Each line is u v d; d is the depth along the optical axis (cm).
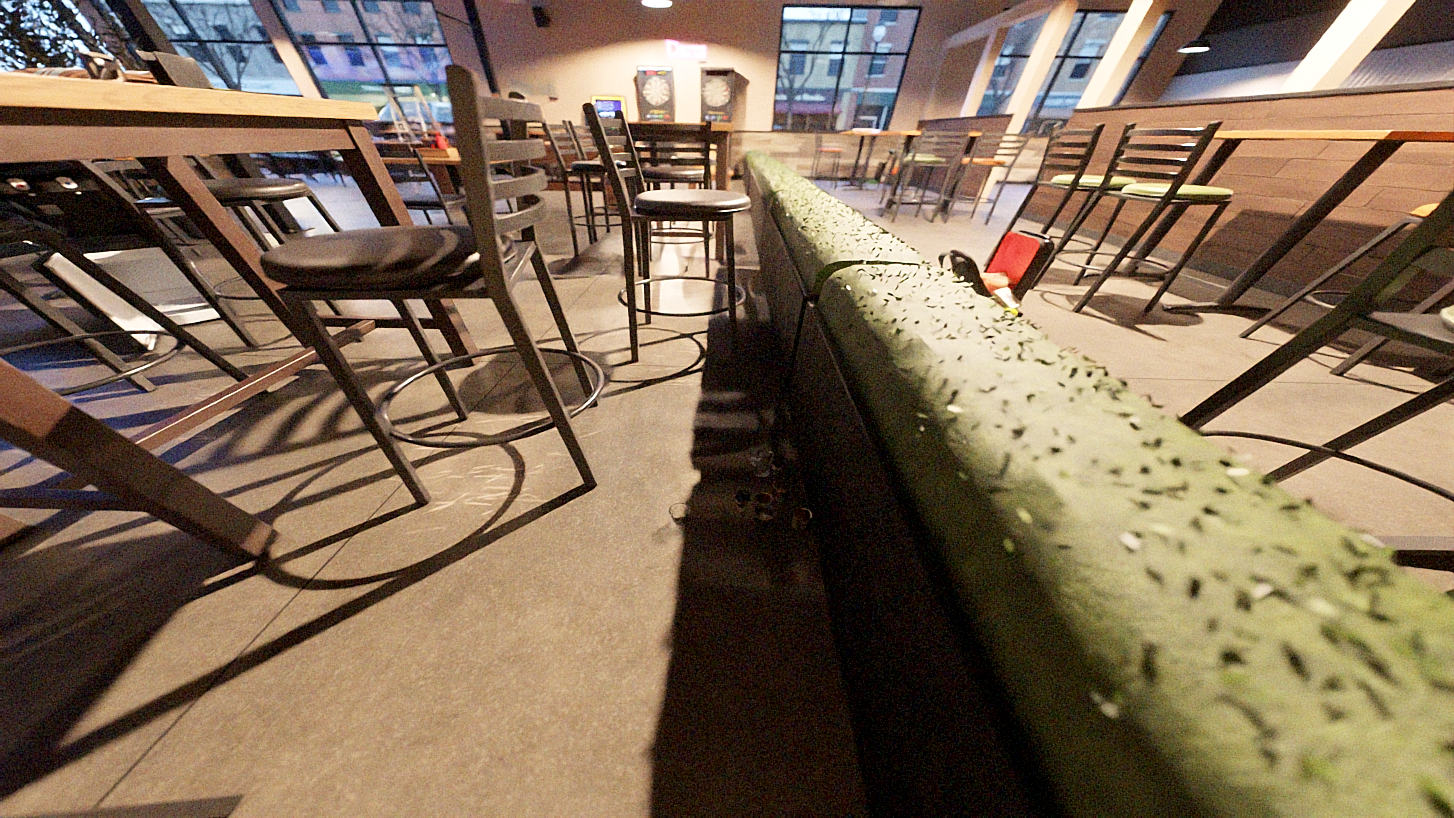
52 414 62.8
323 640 78.0
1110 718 27.2
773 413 144.0
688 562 93.5
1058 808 29.7
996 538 39.3
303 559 92.5
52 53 264.9
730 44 734.3
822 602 86.0
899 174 462.1
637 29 723.1
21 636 77.7
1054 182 253.2
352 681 72.3
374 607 83.5
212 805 55.8
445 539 97.6
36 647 76.1
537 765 63.2
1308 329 70.9
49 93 59.3
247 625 80.1
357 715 68.2
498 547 96.0
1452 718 23.7
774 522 103.6
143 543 95.3
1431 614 29.1
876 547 59.1
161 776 61.4
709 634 80.2
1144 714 26.0
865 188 726.3
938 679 41.5
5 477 112.1
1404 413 82.2
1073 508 36.6
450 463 119.8
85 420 66.1
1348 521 107.1
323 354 75.3
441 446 88.4
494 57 756.0
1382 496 114.9
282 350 177.9
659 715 68.9
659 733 66.8
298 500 107.0
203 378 157.2
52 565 90.2
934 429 52.5
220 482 111.9
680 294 248.3
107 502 79.2
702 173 245.2
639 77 756.7
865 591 62.6
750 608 84.7
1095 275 290.7
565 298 238.9
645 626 81.2
